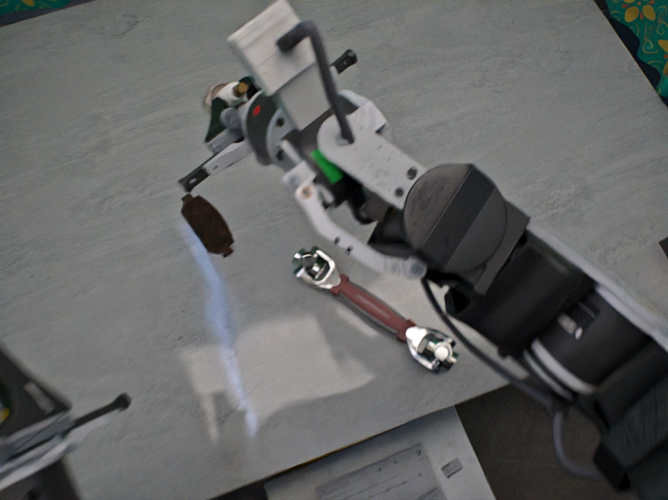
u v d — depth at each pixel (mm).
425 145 731
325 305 655
